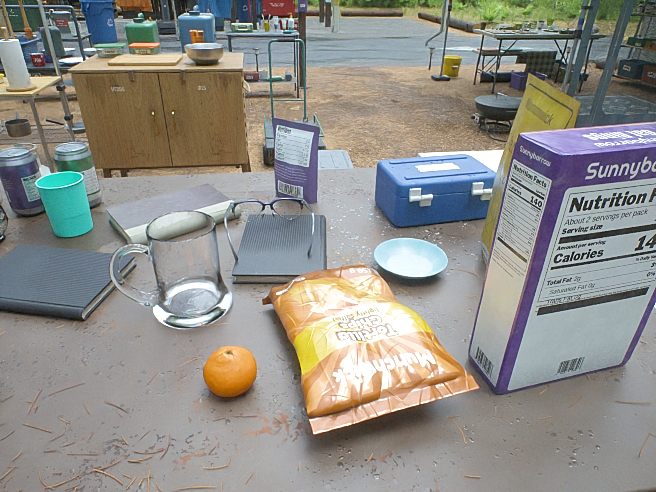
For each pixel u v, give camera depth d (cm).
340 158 317.2
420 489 44.4
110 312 66.3
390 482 44.9
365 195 102.0
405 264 77.4
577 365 55.7
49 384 54.8
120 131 259.6
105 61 263.0
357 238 85.5
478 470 46.1
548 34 597.6
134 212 87.8
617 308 52.3
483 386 55.5
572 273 47.3
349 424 46.3
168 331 63.1
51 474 45.1
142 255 79.5
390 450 47.9
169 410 51.8
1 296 66.1
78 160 88.9
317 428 45.7
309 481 44.9
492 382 54.5
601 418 51.7
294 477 45.2
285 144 94.8
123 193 101.1
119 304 67.9
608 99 430.1
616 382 56.3
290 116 517.0
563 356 54.0
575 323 51.5
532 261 45.1
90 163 91.3
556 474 45.9
